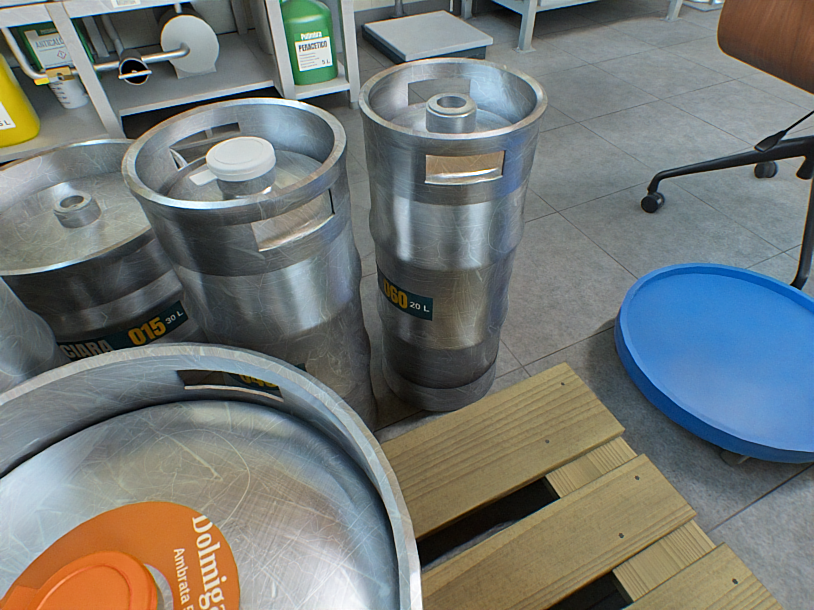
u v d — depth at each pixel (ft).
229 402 1.457
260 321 1.876
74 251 2.624
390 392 3.186
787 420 2.617
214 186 1.823
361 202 4.677
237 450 1.315
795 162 5.051
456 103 2.103
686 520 2.148
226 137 5.573
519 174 1.993
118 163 3.260
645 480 2.272
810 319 3.110
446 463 2.345
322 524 1.181
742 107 5.935
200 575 1.073
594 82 6.511
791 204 4.545
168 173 1.950
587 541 2.092
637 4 8.839
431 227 2.066
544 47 7.429
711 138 5.423
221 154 1.752
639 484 2.260
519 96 2.203
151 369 1.367
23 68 4.705
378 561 1.136
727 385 2.776
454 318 2.465
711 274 3.411
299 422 1.431
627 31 7.862
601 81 6.530
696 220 4.400
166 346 1.332
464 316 2.467
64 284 2.372
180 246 1.644
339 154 1.685
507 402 2.574
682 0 8.009
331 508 1.212
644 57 7.090
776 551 2.487
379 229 2.303
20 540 1.153
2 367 1.662
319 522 1.184
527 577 2.000
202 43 5.428
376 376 3.275
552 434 2.442
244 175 1.707
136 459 1.296
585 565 2.027
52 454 1.330
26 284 2.324
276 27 5.086
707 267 3.373
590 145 5.359
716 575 1.994
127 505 1.182
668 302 3.232
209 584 1.061
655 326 3.090
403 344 2.738
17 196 3.048
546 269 3.981
